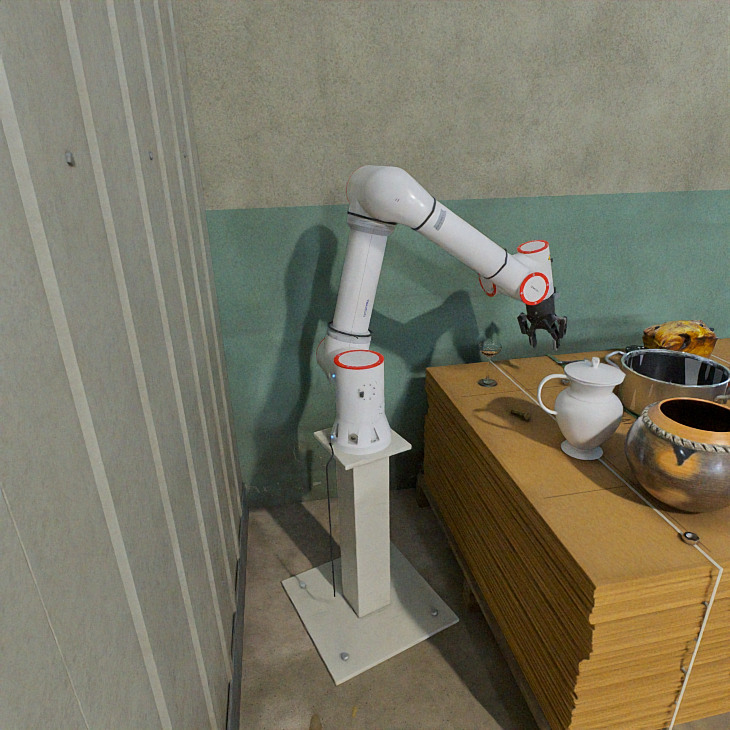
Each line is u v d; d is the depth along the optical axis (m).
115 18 0.668
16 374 0.359
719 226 1.803
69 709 0.389
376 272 1.251
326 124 1.467
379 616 1.431
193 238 1.165
